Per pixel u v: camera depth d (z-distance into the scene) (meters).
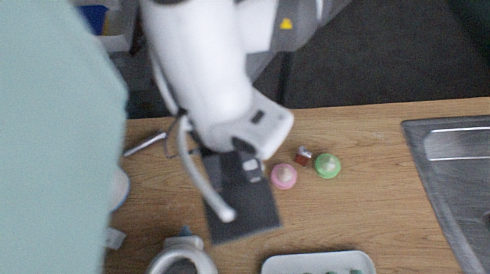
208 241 0.638
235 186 0.265
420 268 0.610
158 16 0.229
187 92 0.278
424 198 0.680
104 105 0.169
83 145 0.144
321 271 0.605
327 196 0.684
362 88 1.961
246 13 0.303
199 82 0.263
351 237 0.639
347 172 0.713
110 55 1.599
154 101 1.795
